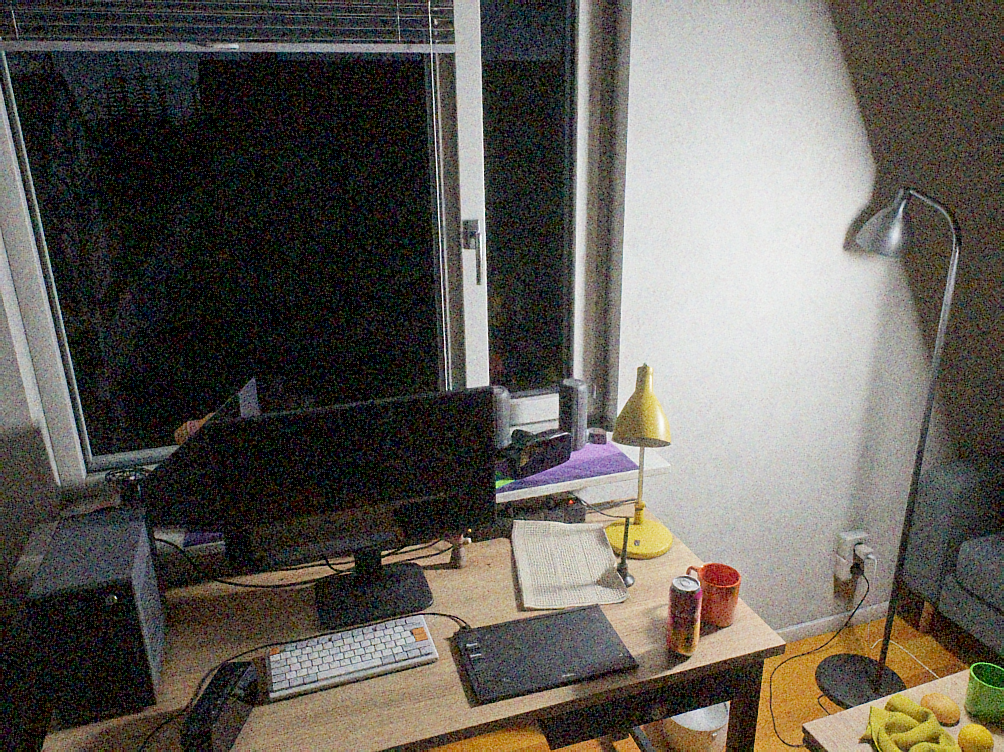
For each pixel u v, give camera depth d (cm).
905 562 252.2
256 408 164.1
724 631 147.5
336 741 123.4
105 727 126.9
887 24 194.0
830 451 234.0
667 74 179.7
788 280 209.1
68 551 130.7
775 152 195.3
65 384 169.2
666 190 189.0
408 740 123.3
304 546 150.2
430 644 143.1
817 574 249.3
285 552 149.3
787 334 214.8
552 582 162.6
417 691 133.6
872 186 208.1
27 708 159.7
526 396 205.6
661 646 143.7
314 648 141.7
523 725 221.7
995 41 206.0
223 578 166.8
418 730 125.3
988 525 238.2
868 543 246.2
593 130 185.3
